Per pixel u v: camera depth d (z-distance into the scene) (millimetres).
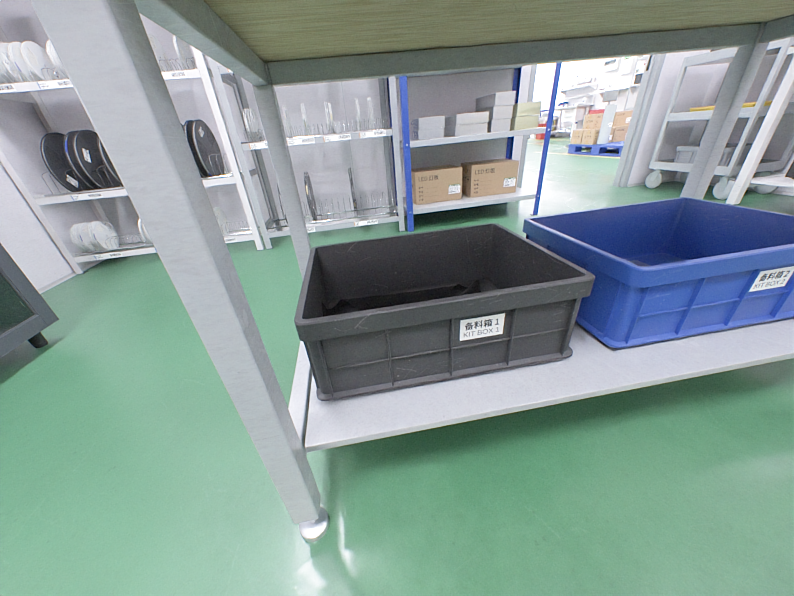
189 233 236
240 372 309
